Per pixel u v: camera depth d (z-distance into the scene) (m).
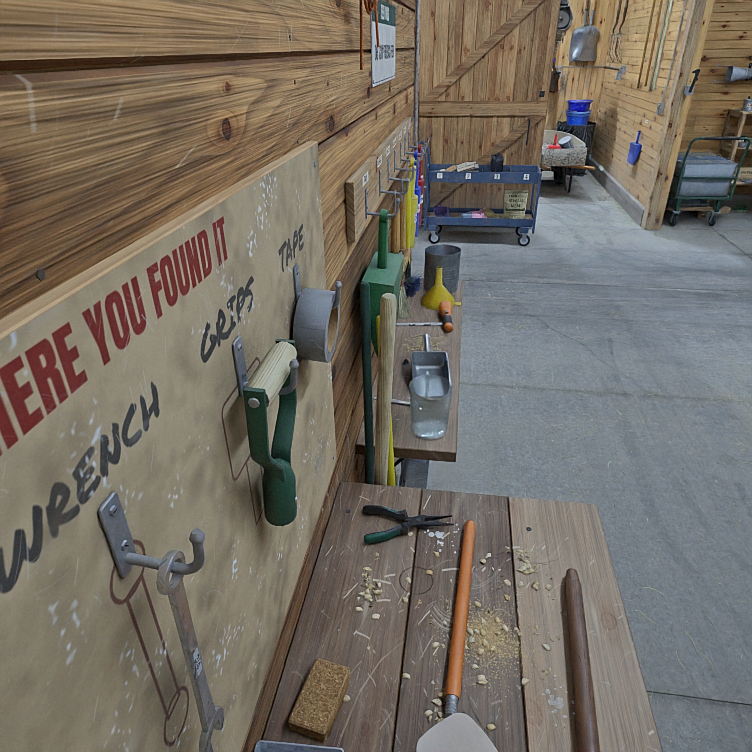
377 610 1.053
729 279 4.958
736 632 1.996
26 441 0.322
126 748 0.449
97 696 0.406
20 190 0.329
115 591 0.420
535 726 0.870
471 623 1.027
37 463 0.332
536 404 3.280
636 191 6.766
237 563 0.669
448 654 0.975
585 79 8.835
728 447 2.907
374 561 1.154
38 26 0.335
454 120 5.989
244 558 0.692
